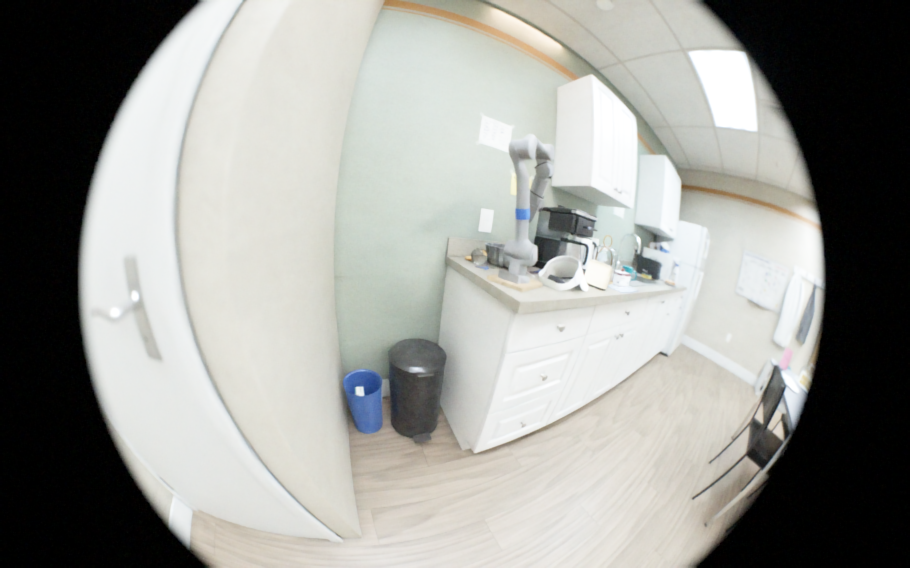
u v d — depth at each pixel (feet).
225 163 0.403
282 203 0.960
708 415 2.777
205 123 0.306
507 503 2.231
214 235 0.452
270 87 0.476
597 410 4.111
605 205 4.721
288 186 1.008
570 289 2.723
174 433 0.406
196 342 0.534
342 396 3.258
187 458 0.450
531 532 1.694
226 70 0.256
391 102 2.760
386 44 2.305
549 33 2.939
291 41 0.426
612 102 3.021
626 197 3.852
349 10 0.803
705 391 3.746
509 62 3.074
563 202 4.512
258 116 0.486
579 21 2.163
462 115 3.209
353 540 1.384
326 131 1.626
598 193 3.725
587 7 1.630
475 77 3.018
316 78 0.920
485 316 2.715
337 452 1.900
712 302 5.823
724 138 2.609
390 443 3.182
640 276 5.426
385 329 3.892
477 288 2.912
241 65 0.281
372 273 3.521
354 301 3.540
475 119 3.305
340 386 3.198
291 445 0.800
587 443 3.235
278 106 0.610
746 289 3.923
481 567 1.219
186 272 0.421
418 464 2.865
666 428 3.026
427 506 2.149
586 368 3.261
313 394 1.499
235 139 0.400
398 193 3.292
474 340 2.969
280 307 1.012
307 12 0.373
